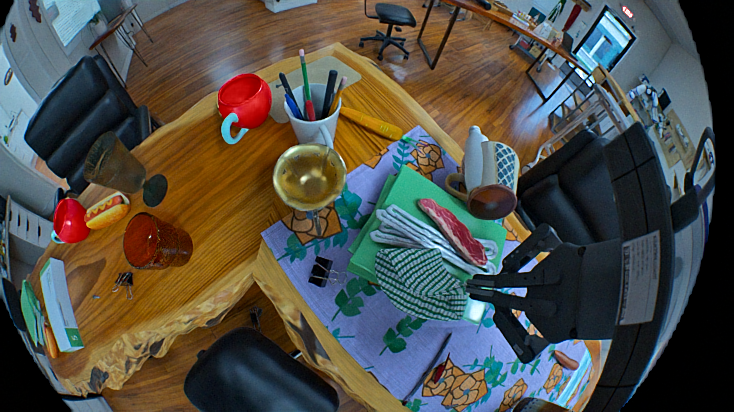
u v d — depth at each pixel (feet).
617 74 5.082
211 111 1.278
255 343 1.383
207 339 2.162
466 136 4.626
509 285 0.413
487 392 0.509
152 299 0.654
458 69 6.152
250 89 1.220
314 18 7.139
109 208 0.722
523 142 4.806
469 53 6.985
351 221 0.995
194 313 0.686
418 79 5.529
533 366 0.536
